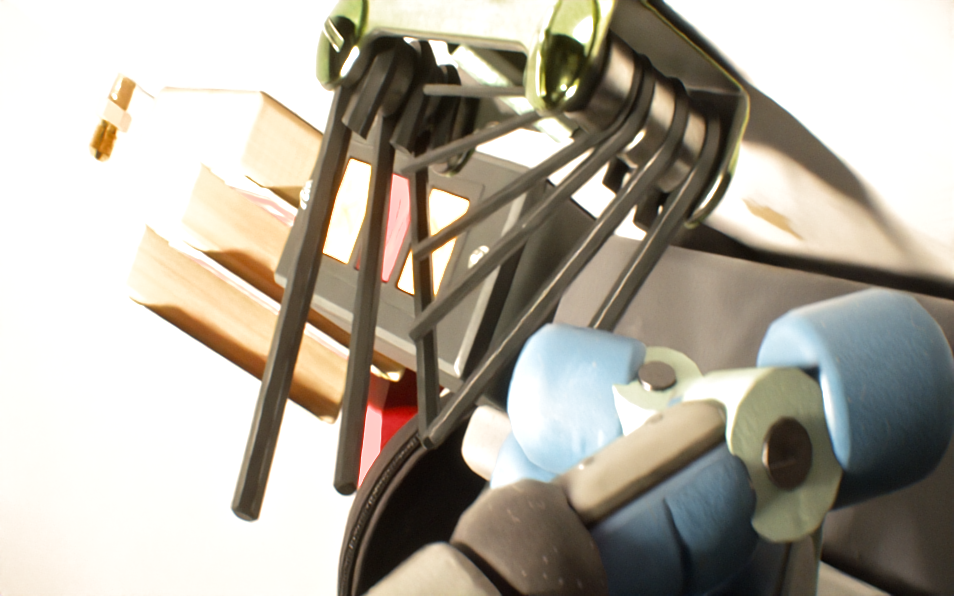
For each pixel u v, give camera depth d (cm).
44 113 76.0
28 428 76.6
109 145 74.2
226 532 80.4
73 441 77.4
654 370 21.5
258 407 31.0
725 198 33.4
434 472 66.2
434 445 29.2
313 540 82.1
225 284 65.3
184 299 64.7
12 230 75.8
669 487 17.2
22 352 76.3
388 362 62.7
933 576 24.4
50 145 76.2
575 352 21.6
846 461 17.8
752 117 27.6
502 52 28.7
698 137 25.8
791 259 34.8
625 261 36.1
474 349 41.0
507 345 27.4
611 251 36.8
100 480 78.0
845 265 32.7
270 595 81.5
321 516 82.2
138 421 78.5
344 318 45.8
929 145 24.1
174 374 79.0
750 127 28.2
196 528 79.9
